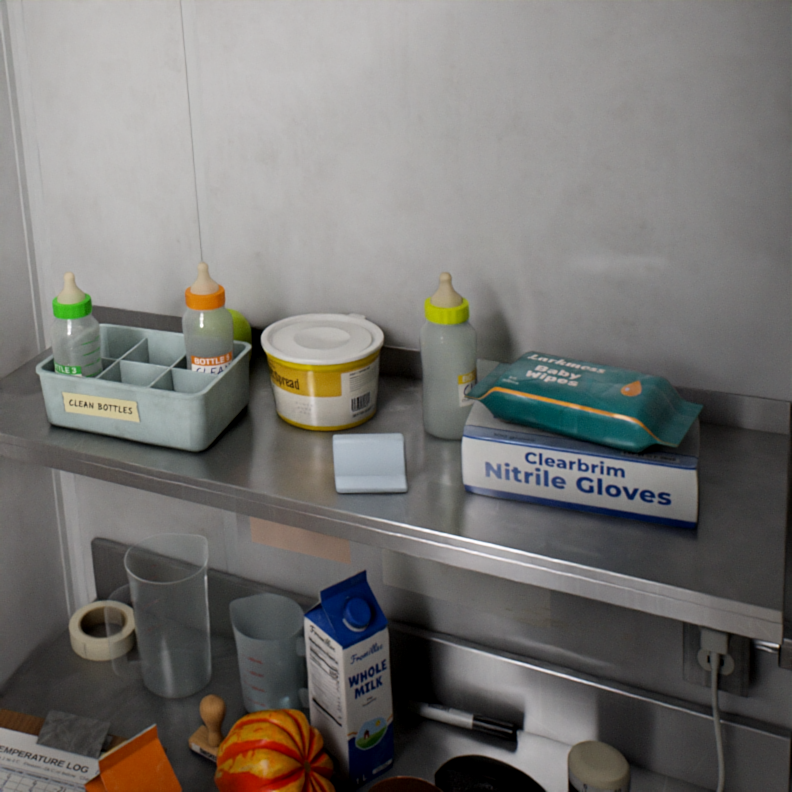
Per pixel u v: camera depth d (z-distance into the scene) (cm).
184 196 139.8
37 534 156.9
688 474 92.7
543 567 92.2
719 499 97.7
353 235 128.3
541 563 92.2
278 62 128.7
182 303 143.6
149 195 142.7
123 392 117.2
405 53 120.2
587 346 116.4
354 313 125.8
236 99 132.7
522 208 117.0
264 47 129.2
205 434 114.4
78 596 165.0
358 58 123.3
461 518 98.6
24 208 152.0
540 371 102.6
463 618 131.4
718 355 109.6
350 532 101.6
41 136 150.2
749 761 114.3
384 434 104.8
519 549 93.2
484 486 101.6
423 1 117.9
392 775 123.0
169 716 135.2
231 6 130.4
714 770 116.5
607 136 110.8
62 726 133.3
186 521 151.1
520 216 117.3
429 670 132.7
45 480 158.3
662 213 109.6
